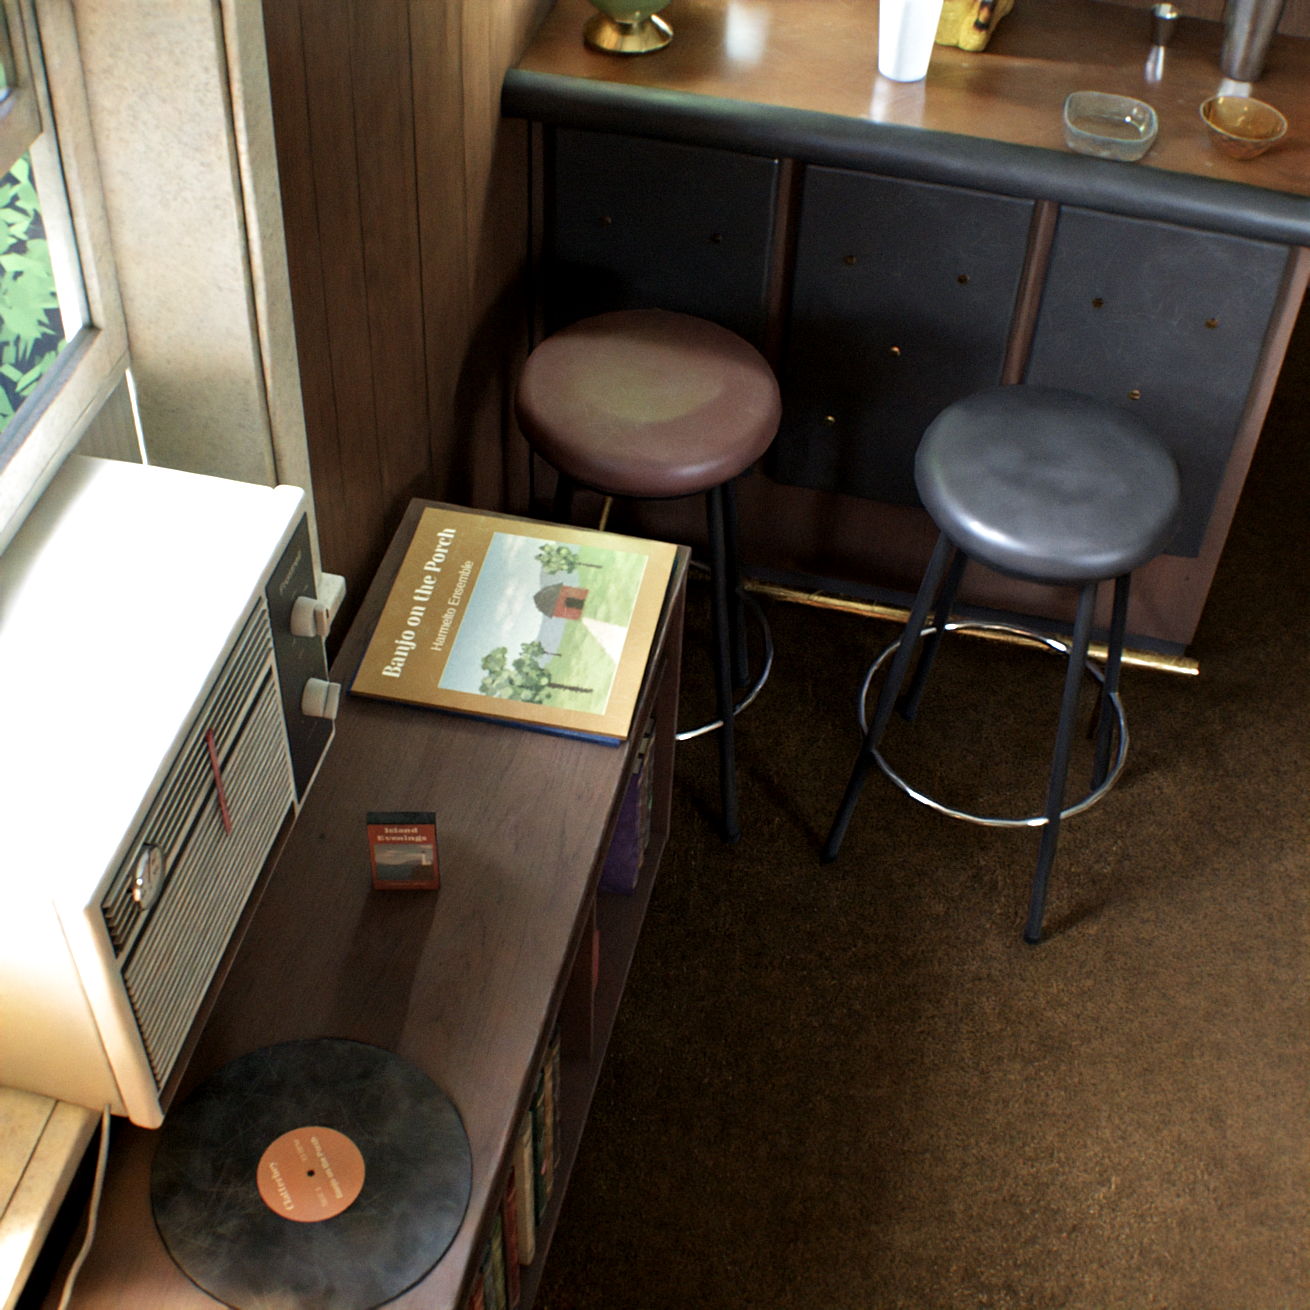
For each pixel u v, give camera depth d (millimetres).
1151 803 2994
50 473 1709
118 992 1475
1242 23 2573
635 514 3180
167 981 1571
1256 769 3051
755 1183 2507
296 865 1983
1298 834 2957
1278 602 3330
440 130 2271
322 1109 1776
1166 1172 2531
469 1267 1691
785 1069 2634
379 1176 1729
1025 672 3187
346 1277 1656
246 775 1685
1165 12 2696
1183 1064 2654
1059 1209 2489
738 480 3077
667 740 2584
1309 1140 2568
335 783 2063
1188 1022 2704
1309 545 3440
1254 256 2547
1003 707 3129
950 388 2826
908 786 2679
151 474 1727
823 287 2751
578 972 2324
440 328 2449
